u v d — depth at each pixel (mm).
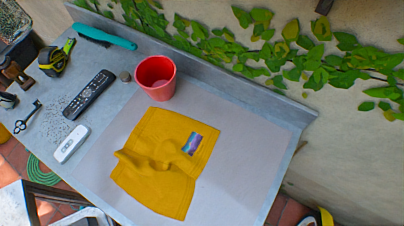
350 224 1106
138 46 677
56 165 537
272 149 555
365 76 359
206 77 618
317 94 468
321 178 814
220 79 589
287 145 560
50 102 622
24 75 618
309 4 318
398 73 317
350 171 656
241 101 622
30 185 609
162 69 609
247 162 541
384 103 380
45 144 563
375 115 421
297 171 882
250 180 521
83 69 675
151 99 621
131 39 663
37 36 1305
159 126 581
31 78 641
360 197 768
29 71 676
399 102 356
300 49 397
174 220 482
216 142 564
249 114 600
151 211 490
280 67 462
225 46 492
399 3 241
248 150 554
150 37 612
